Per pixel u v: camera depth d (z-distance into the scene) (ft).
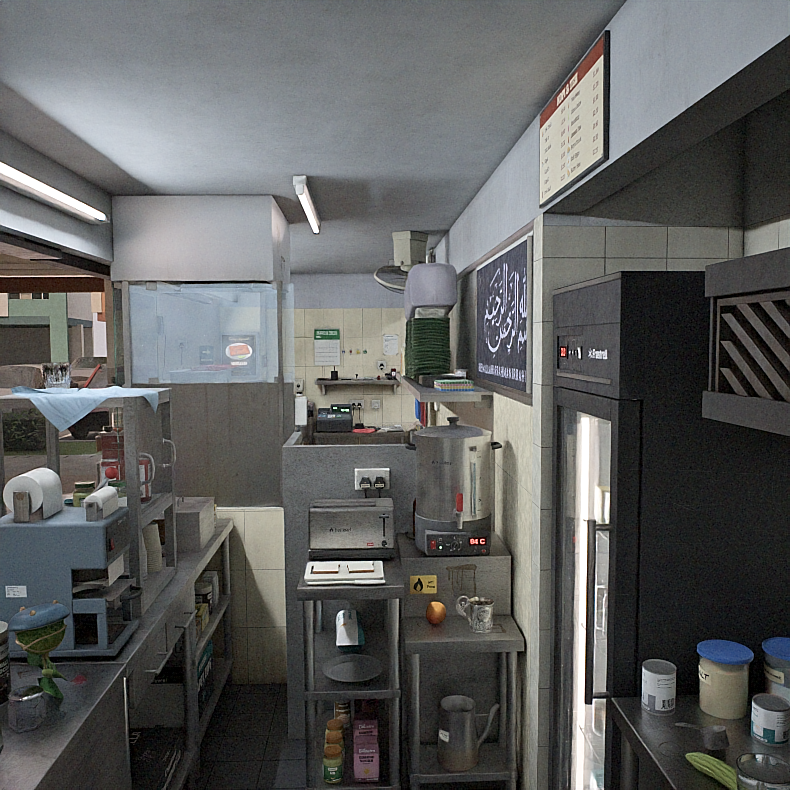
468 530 8.916
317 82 6.648
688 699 5.585
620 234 7.551
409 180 10.718
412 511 10.362
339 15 5.280
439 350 12.970
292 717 10.501
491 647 8.385
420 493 9.130
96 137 8.333
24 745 5.160
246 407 12.025
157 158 9.317
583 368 6.498
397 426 24.799
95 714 5.752
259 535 12.076
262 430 12.064
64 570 6.490
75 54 5.930
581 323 6.543
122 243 11.636
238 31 5.535
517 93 6.975
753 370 4.397
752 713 5.033
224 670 11.600
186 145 8.721
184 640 9.168
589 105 5.790
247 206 11.683
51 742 5.203
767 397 4.223
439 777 8.519
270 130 8.142
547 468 7.694
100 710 5.917
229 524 11.672
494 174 10.175
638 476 5.666
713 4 3.809
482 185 11.086
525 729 8.517
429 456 8.959
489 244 10.636
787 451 5.695
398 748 8.495
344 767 8.909
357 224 14.669
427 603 9.101
